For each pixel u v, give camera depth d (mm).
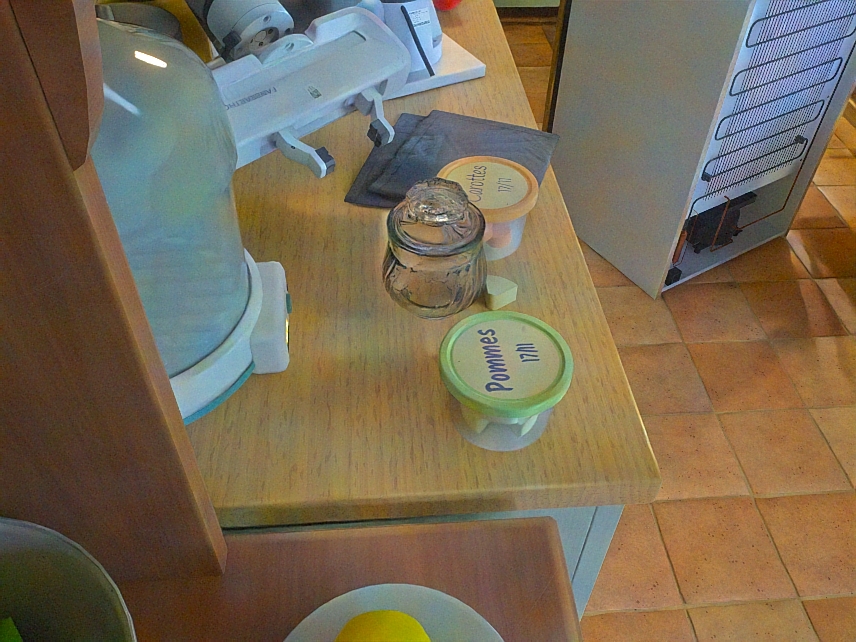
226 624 440
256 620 442
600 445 540
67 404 337
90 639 394
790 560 1448
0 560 395
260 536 483
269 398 566
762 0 1514
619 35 1751
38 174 253
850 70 1840
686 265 2062
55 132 243
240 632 437
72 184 257
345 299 648
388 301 647
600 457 533
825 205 2324
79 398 335
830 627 1353
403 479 516
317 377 582
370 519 532
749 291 2021
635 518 1507
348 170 795
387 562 471
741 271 2082
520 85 945
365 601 434
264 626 440
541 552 478
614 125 1875
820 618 1365
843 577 1425
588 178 2039
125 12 666
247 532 532
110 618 369
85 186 263
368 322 628
